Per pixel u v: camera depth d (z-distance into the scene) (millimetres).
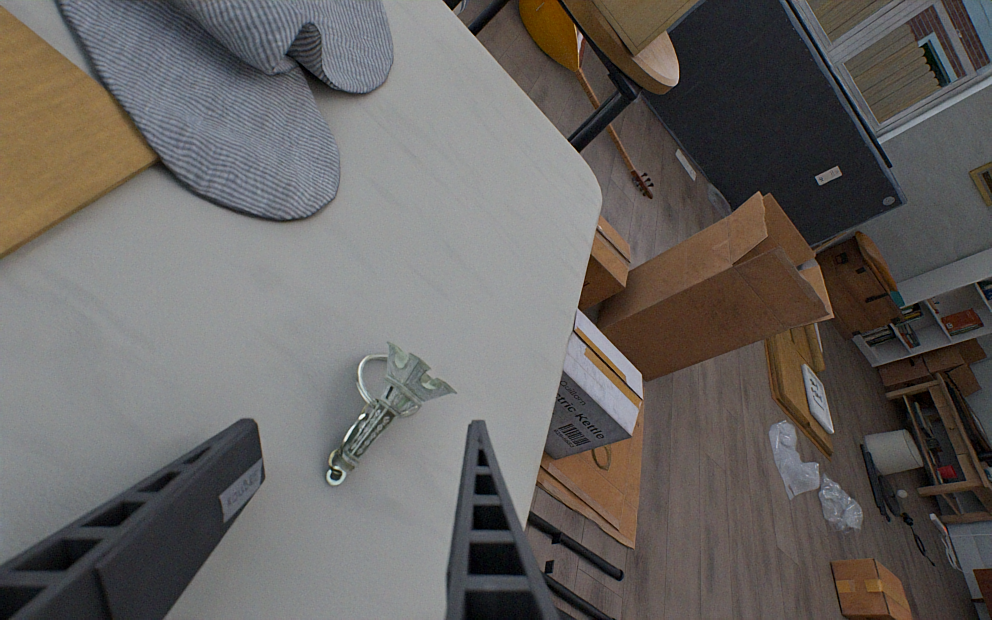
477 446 129
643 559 1408
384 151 252
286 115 214
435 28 335
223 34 190
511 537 94
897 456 3316
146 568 99
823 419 2879
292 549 153
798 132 3061
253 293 177
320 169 215
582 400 1110
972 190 3747
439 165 278
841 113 2931
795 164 3194
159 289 157
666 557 1481
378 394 194
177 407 147
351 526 167
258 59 194
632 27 620
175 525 108
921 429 4315
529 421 244
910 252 4194
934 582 3244
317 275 197
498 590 82
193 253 168
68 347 136
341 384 185
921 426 4304
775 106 2997
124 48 177
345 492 170
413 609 170
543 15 2279
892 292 4072
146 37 184
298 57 222
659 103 3161
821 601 2047
